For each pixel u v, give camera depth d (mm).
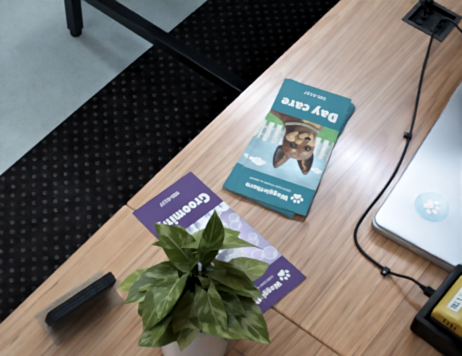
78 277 1057
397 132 1209
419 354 1016
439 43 1315
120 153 2338
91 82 2483
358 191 1149
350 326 1034
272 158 1164
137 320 1027
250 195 1128
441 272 1082
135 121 2404
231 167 1162
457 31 1332
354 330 1031
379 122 1218
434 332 995
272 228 1110
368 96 1245
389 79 1266
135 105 2436
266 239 1100
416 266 1086
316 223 1117
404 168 1174
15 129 2374
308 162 1163
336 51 1294
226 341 973
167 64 2531
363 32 1320
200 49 2571
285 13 2675
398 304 1054
